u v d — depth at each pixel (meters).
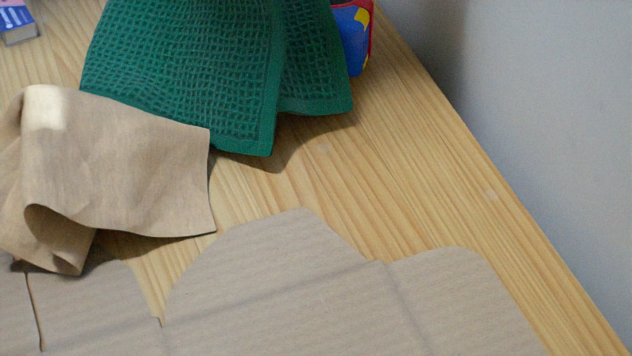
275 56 0.609
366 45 0.668
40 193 0.523
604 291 0.579
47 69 0.683
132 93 0.644
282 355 0.522
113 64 0.666
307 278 0.557
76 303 0.543
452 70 0.697
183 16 0.669
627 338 0.569
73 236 0.550
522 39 0.592
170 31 0.670
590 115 0.543
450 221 0.592
